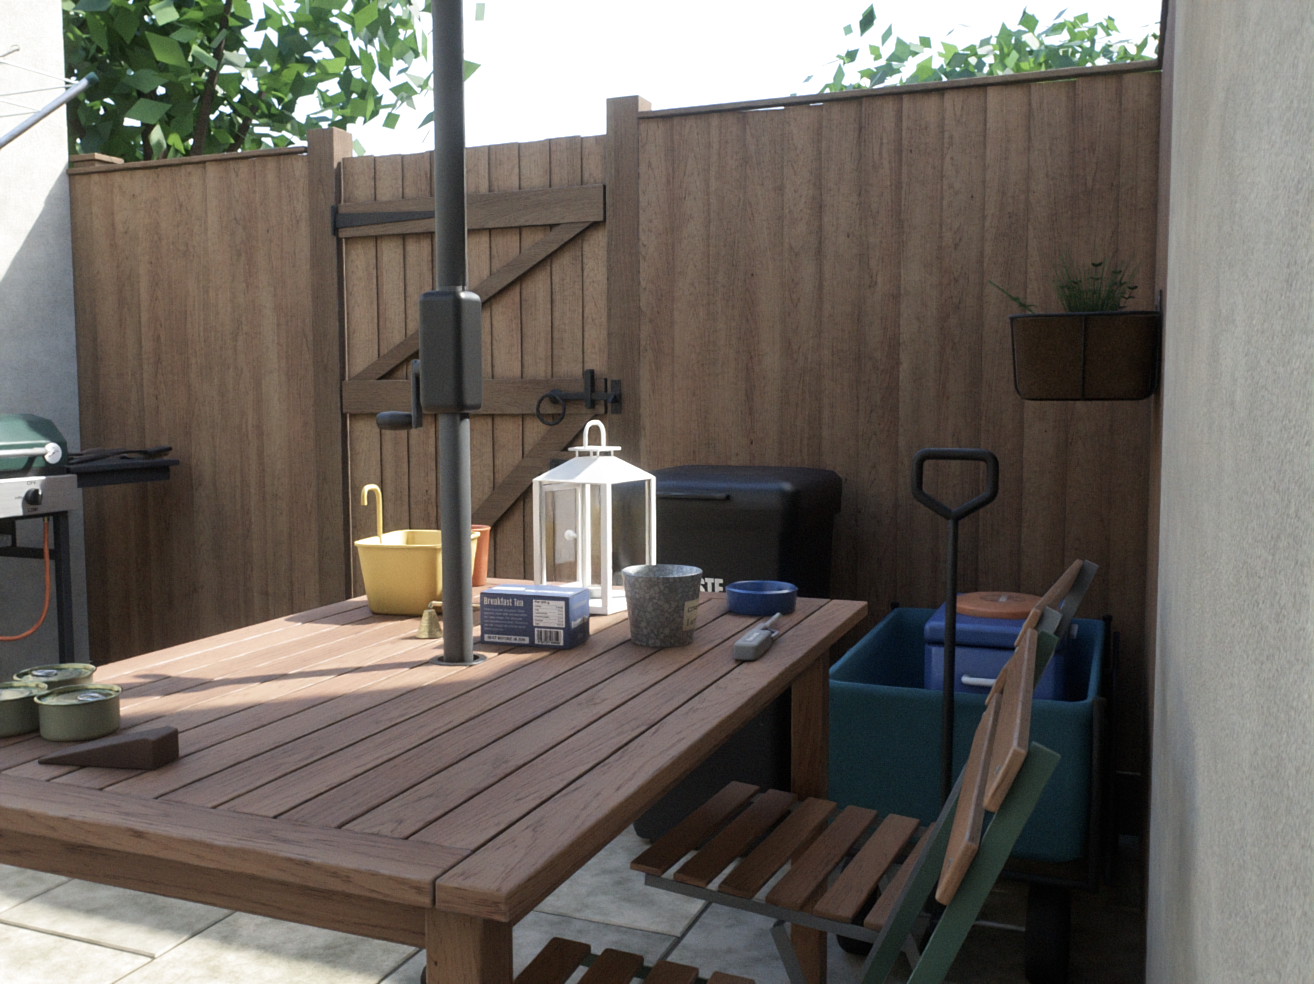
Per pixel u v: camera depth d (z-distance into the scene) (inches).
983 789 36.14
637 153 126.76
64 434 157.68
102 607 161.23
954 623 81.78
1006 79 111.76
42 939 92.59
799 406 122.41
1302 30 15.18
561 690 53.09
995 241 113.82
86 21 356.04
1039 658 46.39
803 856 63.82
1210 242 32.15
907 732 84.76
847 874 61.77
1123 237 109.48
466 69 419.89
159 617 157.30
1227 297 25.89
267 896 37.82
